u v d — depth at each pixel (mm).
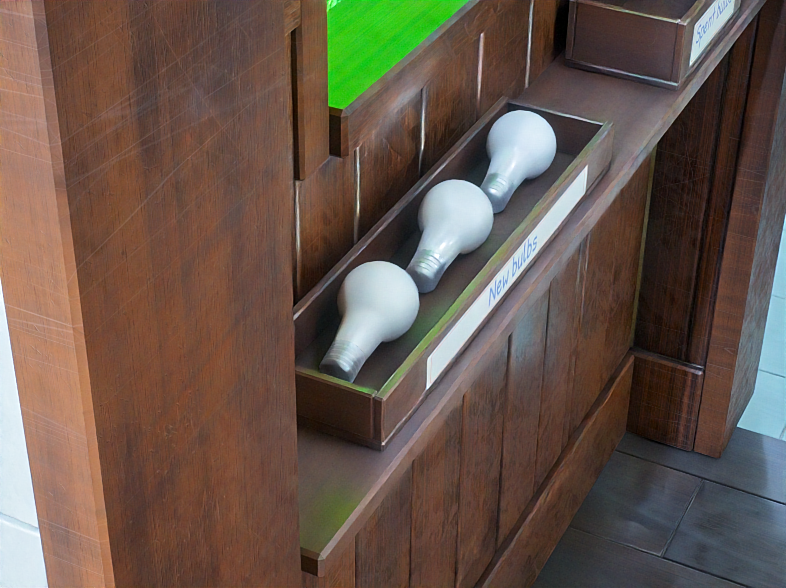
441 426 1525
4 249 627
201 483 766
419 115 1269
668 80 1484
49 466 687
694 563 2017
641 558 2023
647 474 2158
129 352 672
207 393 747
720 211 1990
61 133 585
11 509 724
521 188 1319
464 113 1358
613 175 1355
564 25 1538
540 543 1956
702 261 2040
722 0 1549
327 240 1174
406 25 1223
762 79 1867
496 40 1381
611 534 2059
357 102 1120
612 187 1343
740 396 2202
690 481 2147
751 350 2181
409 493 1493
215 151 692
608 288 1965
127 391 679
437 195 1205
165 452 725
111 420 673
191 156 675
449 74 1304
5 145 597
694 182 1986
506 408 1707
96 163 611
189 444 744
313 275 1169
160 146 650
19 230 617
